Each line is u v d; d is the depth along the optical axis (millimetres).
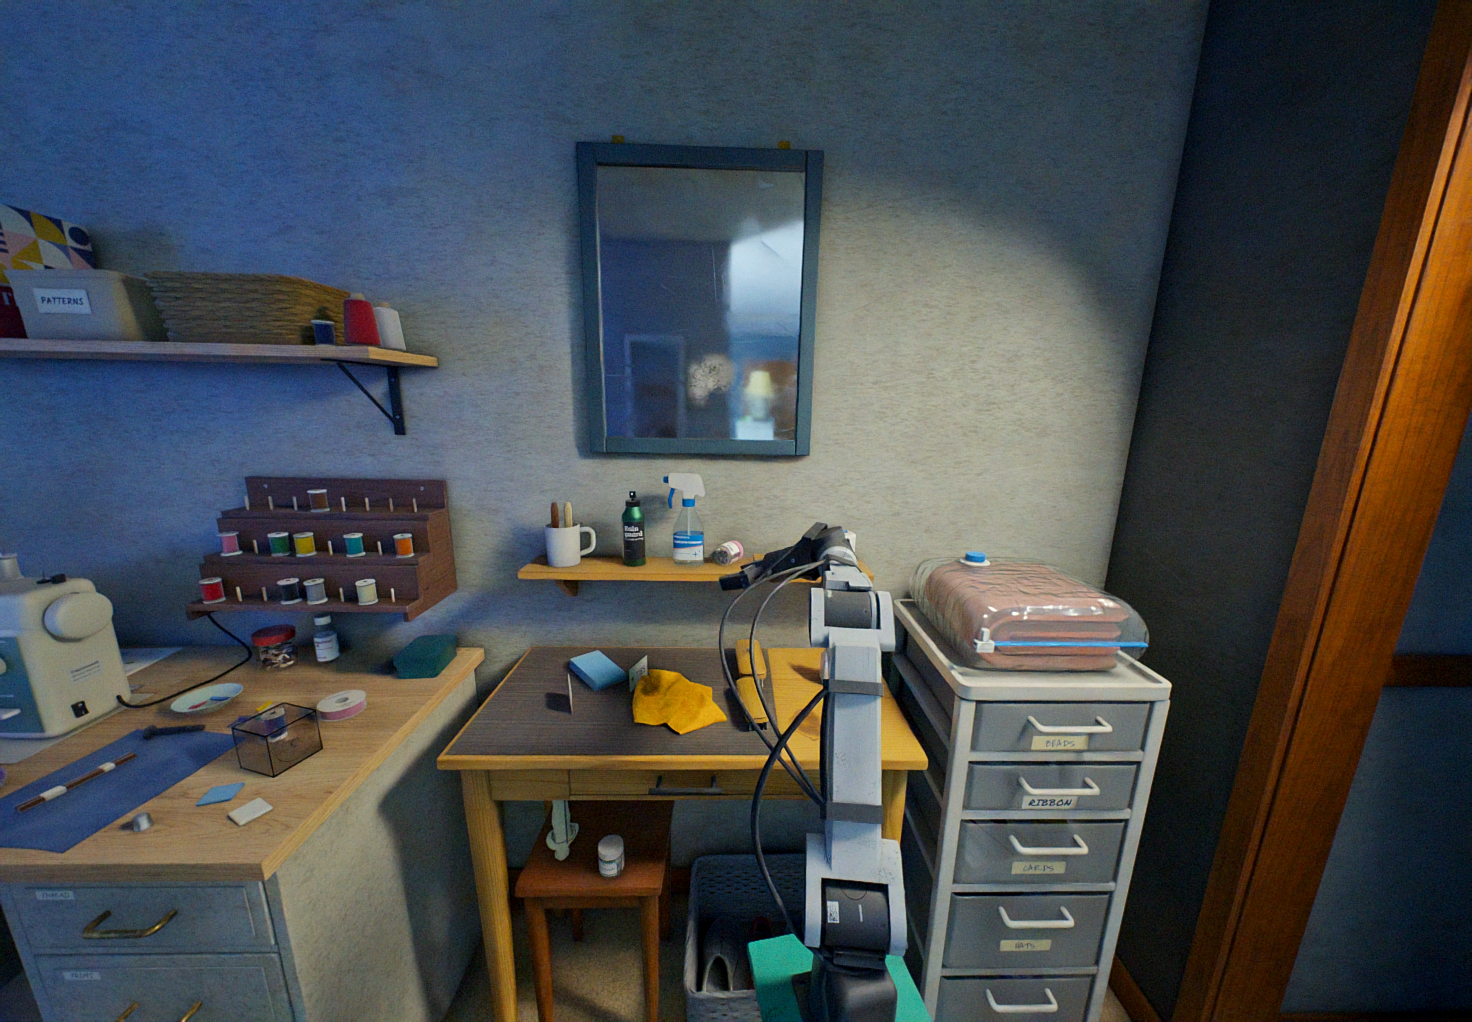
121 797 778
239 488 1181
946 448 1202
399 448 1171
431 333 1119
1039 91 1047
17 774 823
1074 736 897
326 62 1006
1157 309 1137
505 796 915
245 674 1131
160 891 713
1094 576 1281
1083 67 1040
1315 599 808
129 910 718
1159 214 1103
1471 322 710
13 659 862
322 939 799
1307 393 837
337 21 992
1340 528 778
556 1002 1182
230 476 1175
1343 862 1032
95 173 1037
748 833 1421
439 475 1186
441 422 1160
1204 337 1022
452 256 1087
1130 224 1106
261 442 1160
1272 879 912
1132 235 1111
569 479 1196
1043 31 1025
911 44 1024
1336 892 1048
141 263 1075
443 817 1133
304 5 985
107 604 943
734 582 938
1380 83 747
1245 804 913
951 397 1177
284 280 904
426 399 1149
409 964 1019
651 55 1017
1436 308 705
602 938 1325
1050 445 1206
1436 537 885
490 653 1286
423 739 1055
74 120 1017
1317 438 822
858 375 1161
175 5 980
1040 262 1118
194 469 1170
